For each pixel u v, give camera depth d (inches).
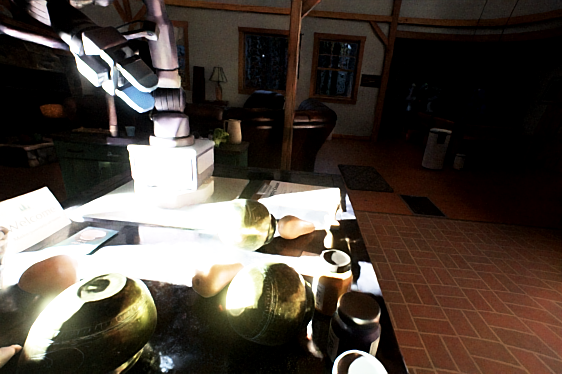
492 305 77.79
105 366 14.68
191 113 109.69
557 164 224.99
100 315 14.43
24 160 146.20
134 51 19.51
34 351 14.17
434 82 355.04
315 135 128.72
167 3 254.97
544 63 301.92
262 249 28.95
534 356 65.82
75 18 19.43
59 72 182.43
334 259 20.79
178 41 268.82
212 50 269.51
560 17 249.97
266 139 117.69
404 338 65.15
